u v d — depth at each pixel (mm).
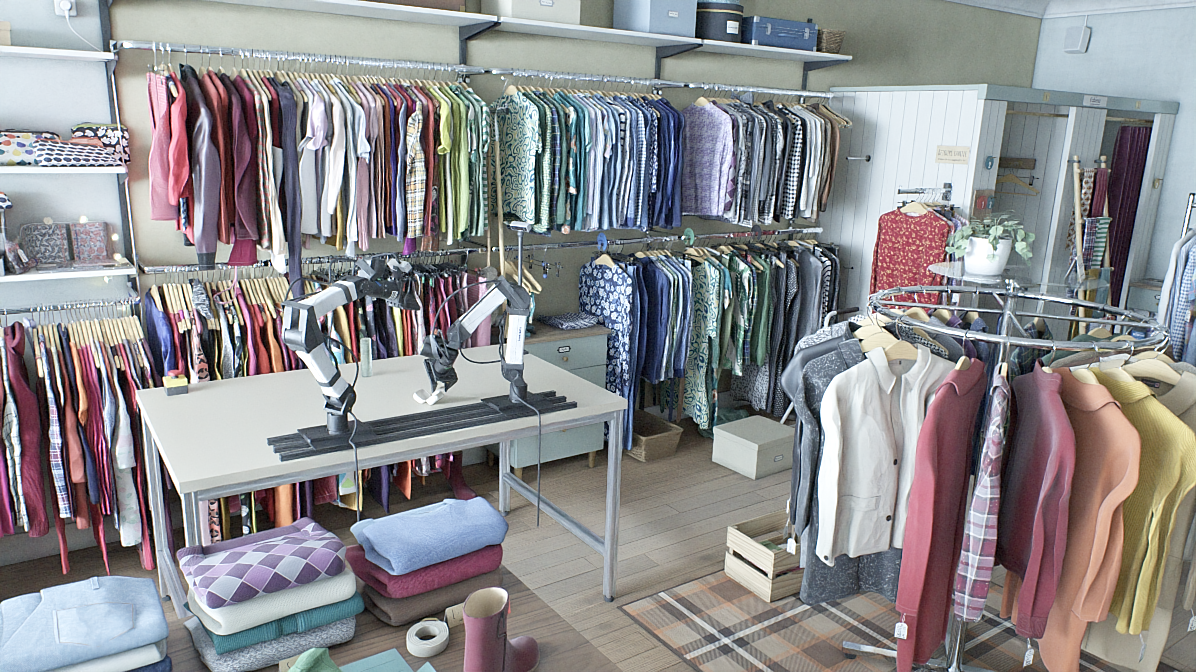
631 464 4694
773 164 4708
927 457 2214
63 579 3360
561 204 3993
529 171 3901
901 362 2536
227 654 1614
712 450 4939
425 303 3801
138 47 3080
